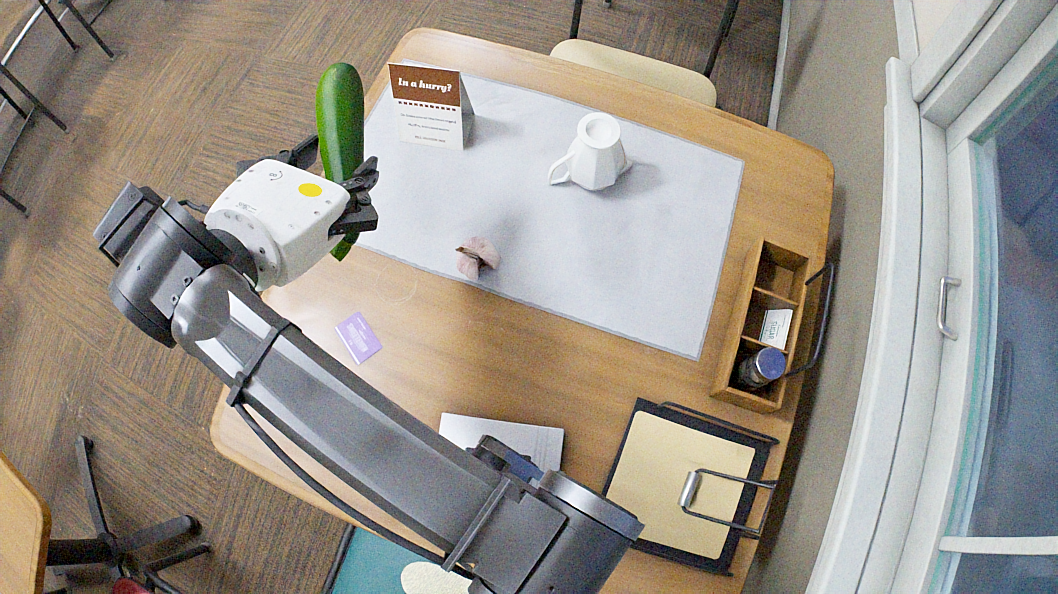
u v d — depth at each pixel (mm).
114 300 256
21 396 1384
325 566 1301
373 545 910
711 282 777
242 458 685
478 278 755
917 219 615
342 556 941
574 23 1266
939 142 658
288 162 491
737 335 692
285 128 1723
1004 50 488
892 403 541
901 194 626
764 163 844
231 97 1771
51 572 1185
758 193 826
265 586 1269
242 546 1302
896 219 614
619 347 748
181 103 1770
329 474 685
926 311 576
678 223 805
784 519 743
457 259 751
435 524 255
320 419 263
